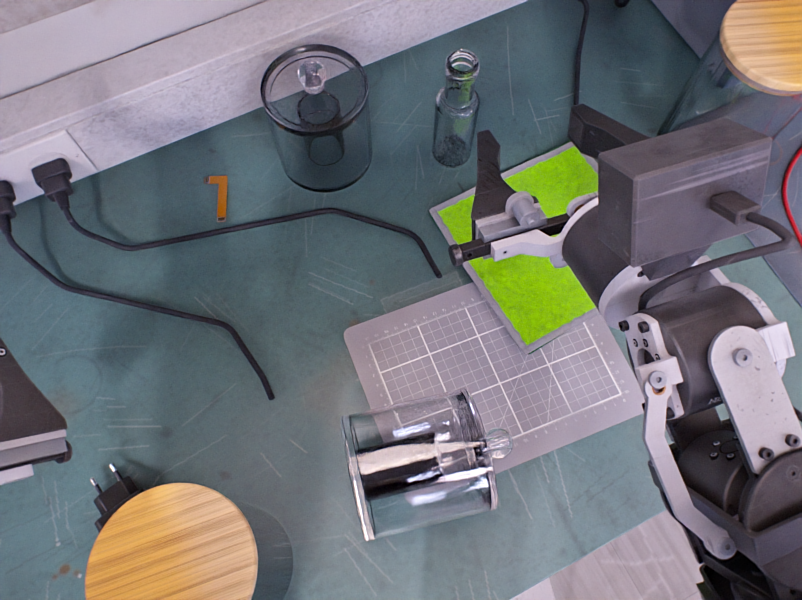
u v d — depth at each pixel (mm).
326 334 628
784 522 286
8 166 619
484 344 622
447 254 660
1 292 642
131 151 683
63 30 591
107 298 634
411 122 717
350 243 664
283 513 569
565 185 680
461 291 642
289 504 571
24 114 610
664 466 300
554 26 767
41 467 582
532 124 717
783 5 560
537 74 742
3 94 618
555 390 606
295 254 659
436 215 670
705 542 305
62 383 610
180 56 635
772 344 299
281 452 588
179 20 639
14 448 345
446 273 652
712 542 302
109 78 625
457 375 611
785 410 296
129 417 598
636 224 284
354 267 654
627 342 349
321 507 571
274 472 581
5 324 630
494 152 422
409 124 716
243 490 576
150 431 594
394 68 744
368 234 667
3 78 604
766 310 308
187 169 694
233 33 646
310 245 662
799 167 696
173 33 649
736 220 275
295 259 657
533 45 757
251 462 584
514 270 645
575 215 370
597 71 744
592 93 733
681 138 294
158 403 603
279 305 639
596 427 594
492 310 635
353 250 661
